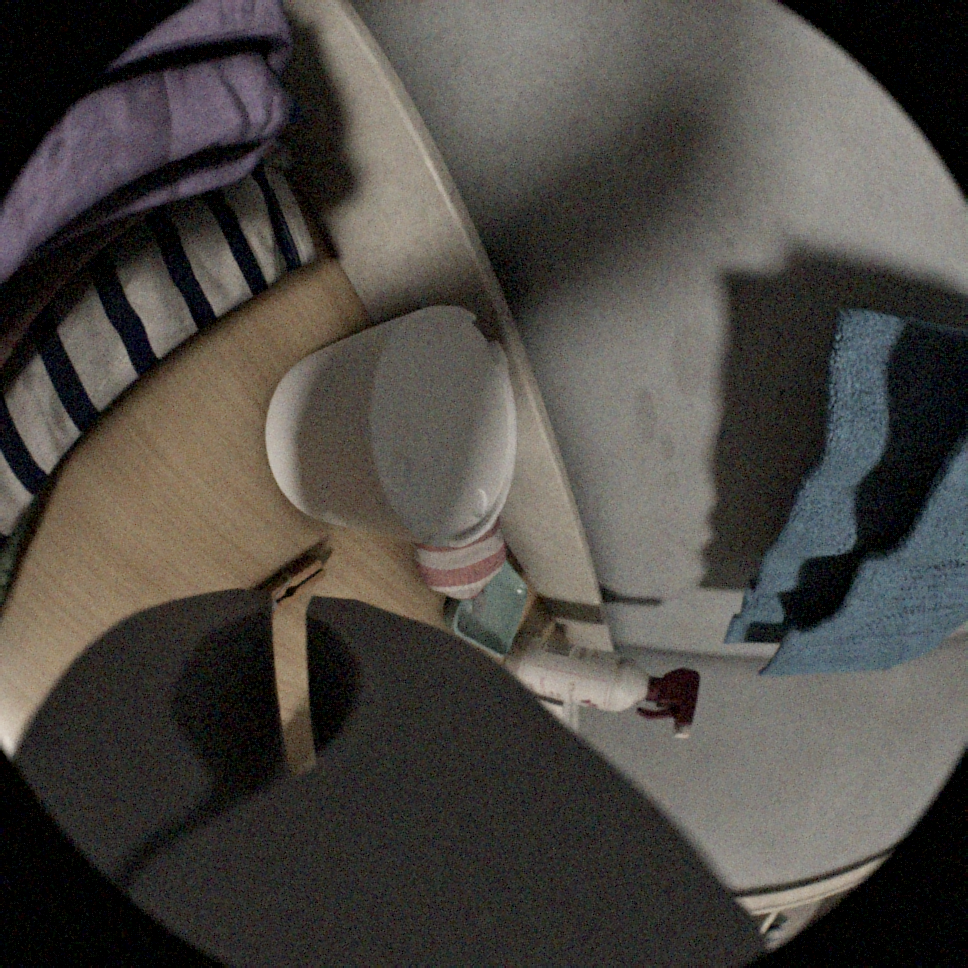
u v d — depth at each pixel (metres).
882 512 0.096
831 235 0.079
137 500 0.094
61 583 0.055
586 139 0.109
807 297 0.113
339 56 0.065
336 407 0.111
